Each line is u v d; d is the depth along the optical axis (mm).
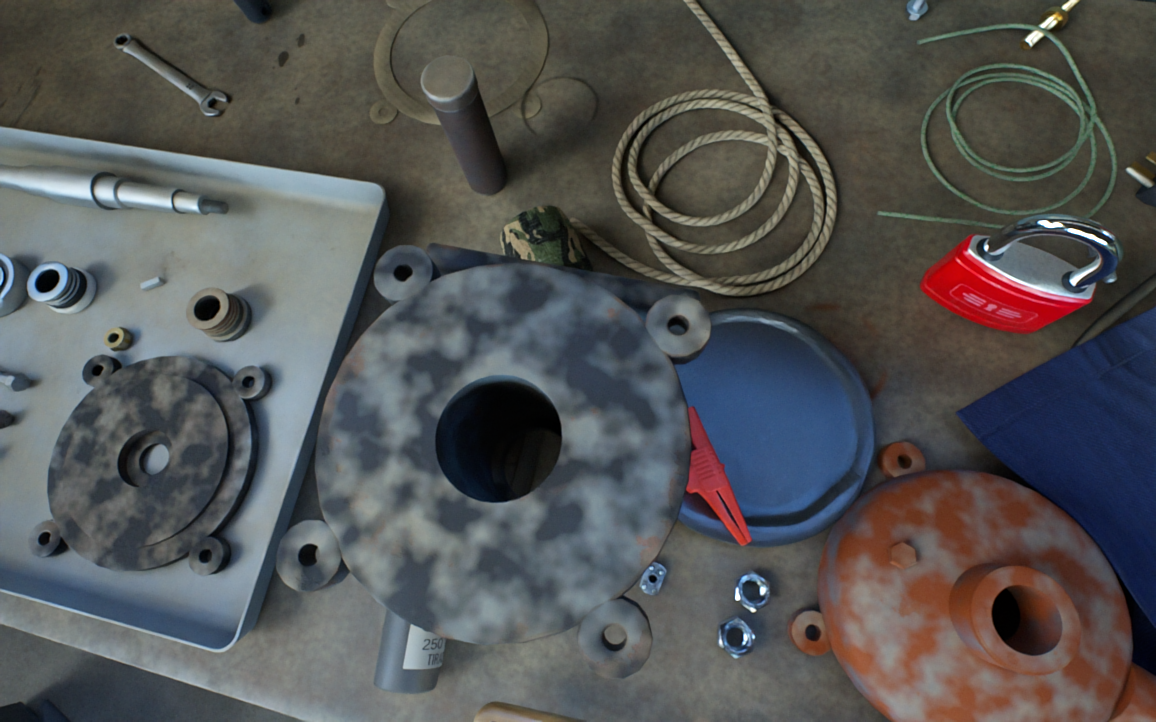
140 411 432
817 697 359
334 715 381
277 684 389
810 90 473
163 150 514
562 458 234
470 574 225
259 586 385
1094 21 467
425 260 263
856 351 414
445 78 370
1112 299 407
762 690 363
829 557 360
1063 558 323
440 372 248
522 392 276
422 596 224
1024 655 288
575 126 483
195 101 526
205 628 392
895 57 474
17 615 416
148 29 554
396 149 493
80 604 391
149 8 561
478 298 255
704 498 385
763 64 483
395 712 378
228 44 540
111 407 435
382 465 239
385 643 355
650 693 368
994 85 460
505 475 346
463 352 249
